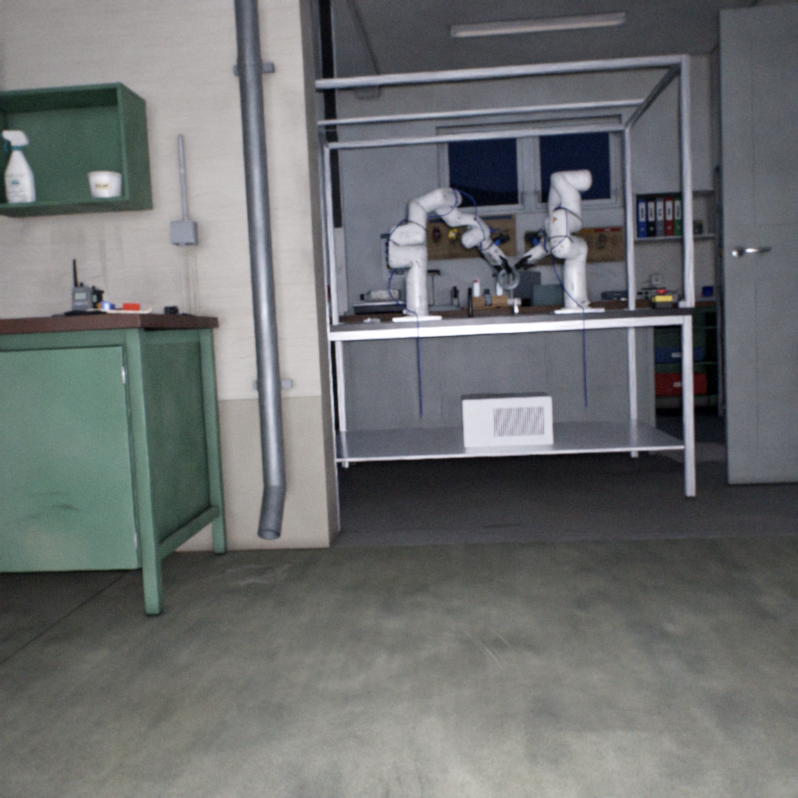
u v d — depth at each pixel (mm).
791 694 1559
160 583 2205
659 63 3143
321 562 2631
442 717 1534
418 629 1995
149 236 2783
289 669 1791
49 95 2581
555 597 2182
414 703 1597
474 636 1932
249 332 2782
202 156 2748
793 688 1584
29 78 2773
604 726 1470
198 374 2709
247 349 2787
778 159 3398
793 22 3352
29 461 2158
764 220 3424
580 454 4579
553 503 3344
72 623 2159
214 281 2778
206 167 2749
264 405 2693
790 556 2451
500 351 4431
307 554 2737
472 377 4454
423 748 1423
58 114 2740
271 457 2703
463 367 4453
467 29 5699
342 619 2091
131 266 2796
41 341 2160
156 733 1524
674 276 6732
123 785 1349
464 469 4267
